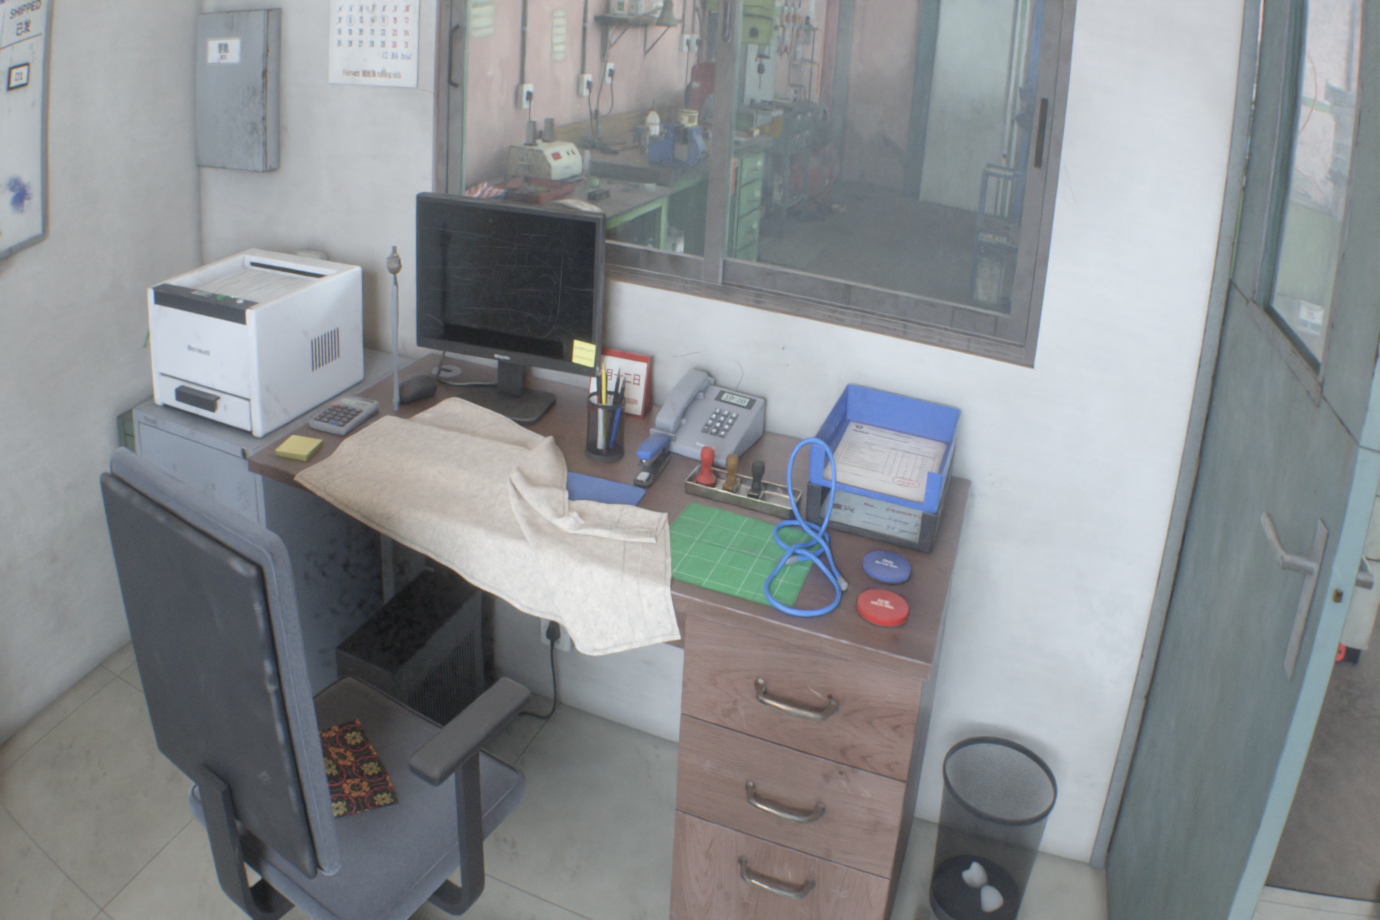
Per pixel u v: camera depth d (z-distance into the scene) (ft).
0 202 6.229
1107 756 7.242
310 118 8.105
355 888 4.542
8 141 6.172
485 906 6.680
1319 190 4.429
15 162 6.317
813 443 6.072
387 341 8.416
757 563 5.723
